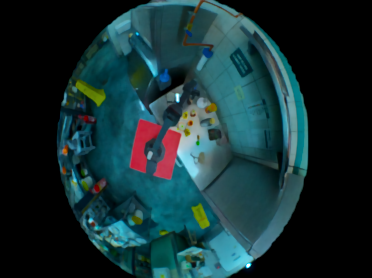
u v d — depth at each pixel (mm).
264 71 226
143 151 655
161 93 928
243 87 461
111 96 1185
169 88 944
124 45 491
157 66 465
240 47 256
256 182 506
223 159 933
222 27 213
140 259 1053
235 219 404
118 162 1332
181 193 1734
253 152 683
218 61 496
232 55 356
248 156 785
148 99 836
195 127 808
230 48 324
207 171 879
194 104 791
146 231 1535
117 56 991
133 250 1119
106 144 1232
